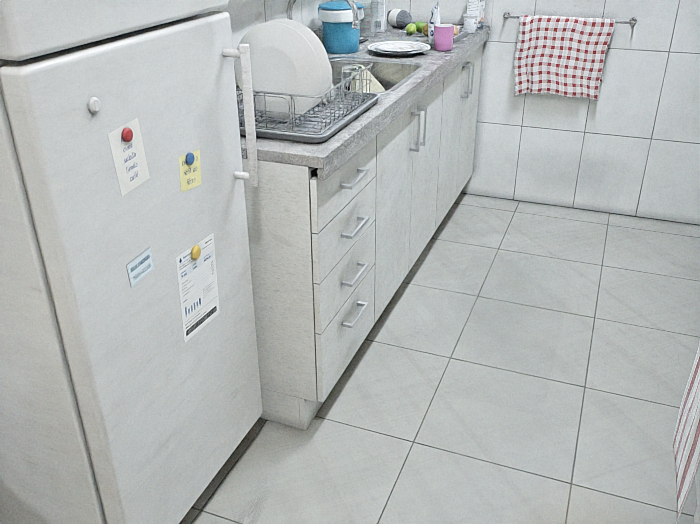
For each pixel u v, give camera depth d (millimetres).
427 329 2559
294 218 1754
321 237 1777
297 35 1708
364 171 1925
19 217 1128
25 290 1206
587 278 2889
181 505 1632
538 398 2202
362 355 2418
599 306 2691
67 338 1221
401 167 2364
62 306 1187
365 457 1977
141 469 1448
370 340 2502
